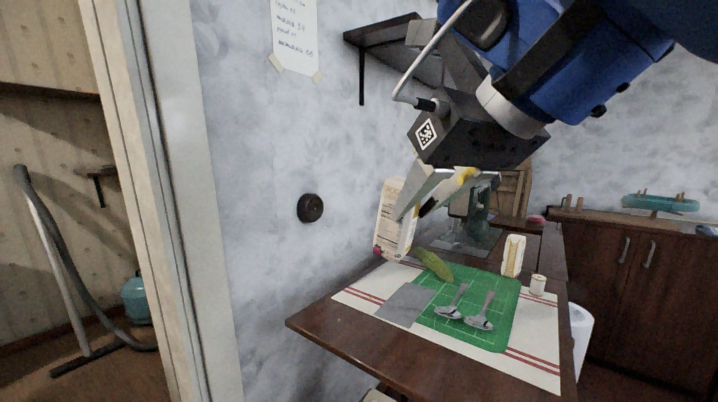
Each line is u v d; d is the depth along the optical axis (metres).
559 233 1.034
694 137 1.249
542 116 0.180
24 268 1.364
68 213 1.460
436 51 0.254
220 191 0.468
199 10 0.399
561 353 0.411
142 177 0.398
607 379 1.292
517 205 1.596
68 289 1.329
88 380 1.222
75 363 1.283
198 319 0.462
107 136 1.538
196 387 0.489
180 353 0.478
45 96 1.321
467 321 0.467
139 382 1.218
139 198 0.425
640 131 1.344
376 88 0.805
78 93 1.266
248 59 0.471
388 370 0.372
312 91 0.603
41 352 1.379
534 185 1.650
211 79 0.427
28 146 1.313
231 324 0.516
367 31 0.614
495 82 0.170
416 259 0.754
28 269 1.375
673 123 1.277
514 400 0.331
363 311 0.506
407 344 0.423
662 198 1.268
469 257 0.777
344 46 0.664
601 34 0.135
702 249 1.060
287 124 0.561
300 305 0.682
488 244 0.885
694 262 1.080
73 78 1.397
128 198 0.493
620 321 1.256
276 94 0.528
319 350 0.779
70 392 1.161
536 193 1.653
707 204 1.270
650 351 1.217
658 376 1.220
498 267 0.714
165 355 0.584
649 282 1.170
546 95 0.159
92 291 1.592
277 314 0.623
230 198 0.485
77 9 1.371
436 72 0.910
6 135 1.255
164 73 0.368
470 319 0.477
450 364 0.385
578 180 1.524
